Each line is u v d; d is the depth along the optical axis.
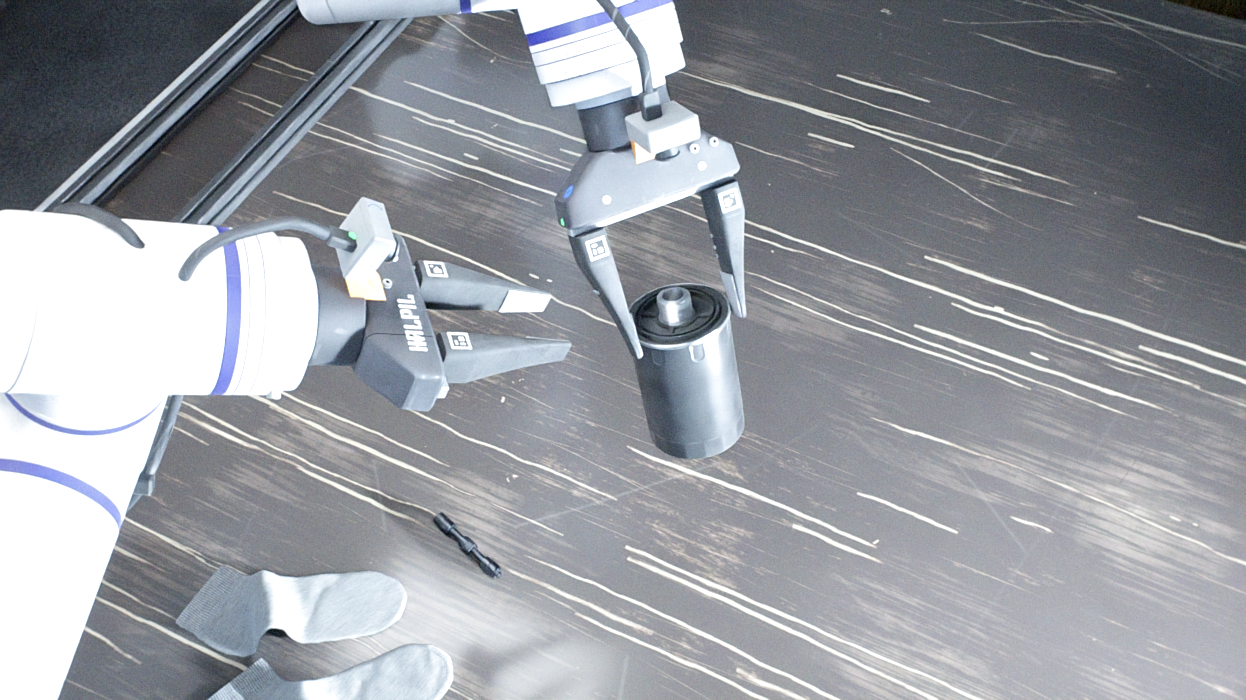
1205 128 1.343
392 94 1.389
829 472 1.063
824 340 1.157
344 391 1.123
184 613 0.979
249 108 1.375
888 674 0.946
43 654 0.611
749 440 1.085
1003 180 1.293
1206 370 1.131
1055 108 1.366
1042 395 1.114
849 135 1.340
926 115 1.360
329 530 1.030
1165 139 1.332
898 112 1.363
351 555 1.015
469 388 1.124
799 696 0.935
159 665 0.955
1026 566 1.004
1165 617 0.975
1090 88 1.387
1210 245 1.232
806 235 1.244
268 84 1.402
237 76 1.406
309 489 1.056
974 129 1.345
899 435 1.087
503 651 0.960
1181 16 1.471
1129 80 1.396
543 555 1.014
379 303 0.699
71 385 0.610
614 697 0.936
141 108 2.679
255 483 1.060
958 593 0.989
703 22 1.470
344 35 1.458
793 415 1.102
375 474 1.065
